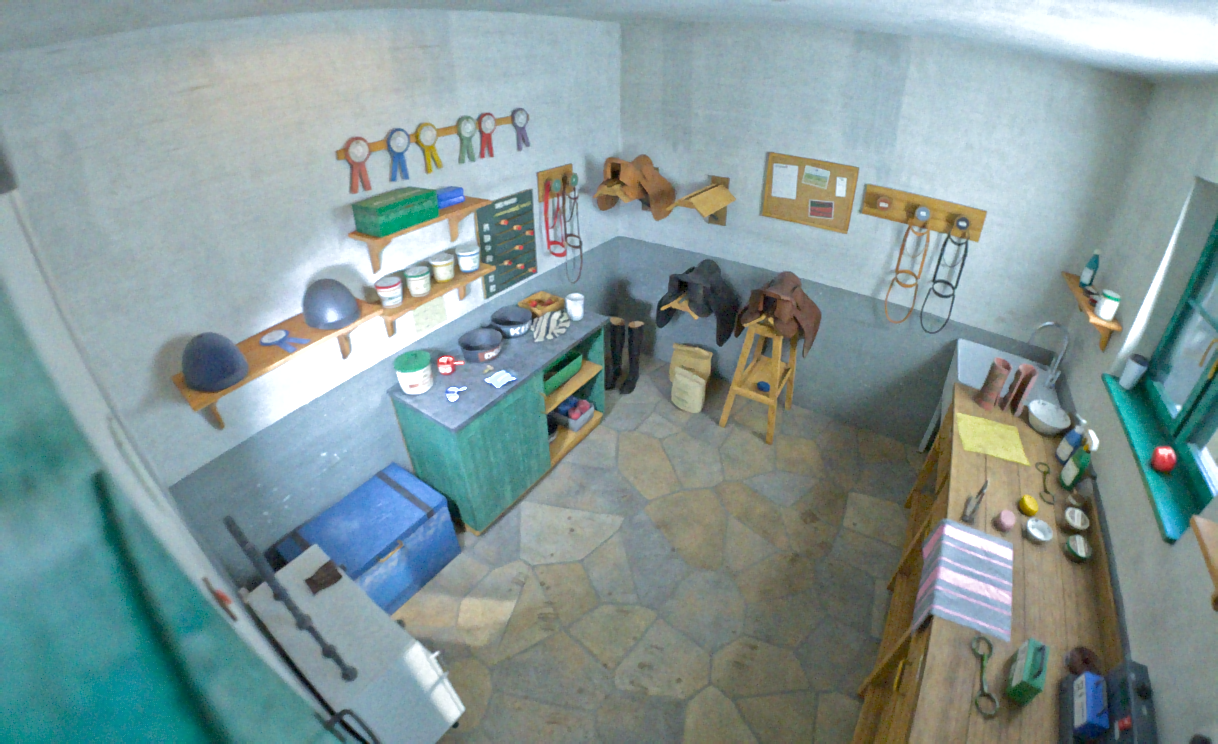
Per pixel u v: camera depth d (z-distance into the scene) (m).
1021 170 2.056
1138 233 1.558
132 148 1.135
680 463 3.023
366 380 2.210
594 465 3.017
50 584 0.157
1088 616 1.117
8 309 0.342
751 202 3.028
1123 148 1.703
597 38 2.796
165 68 1.132
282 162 1.579
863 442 3.131
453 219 2.316
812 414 3.399
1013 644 1.098
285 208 1.649
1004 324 2.428
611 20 2.767
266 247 1.632
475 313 2.707
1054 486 1.591
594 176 3.234
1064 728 0.849
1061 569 1.279
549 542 2.524
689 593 2.256
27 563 0.147
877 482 2.817
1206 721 0.579
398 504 2.176
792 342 3.193
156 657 0.238
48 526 0.196
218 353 1.379
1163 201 1.370
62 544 0.202
